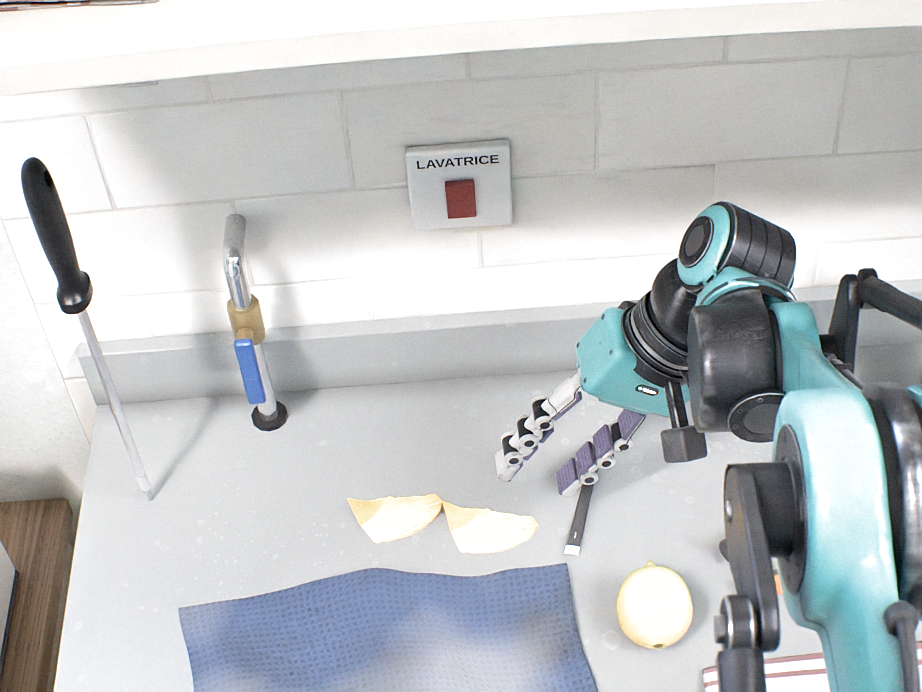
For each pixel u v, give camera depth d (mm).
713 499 1176
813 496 518
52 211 952
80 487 1416
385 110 1084
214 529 1187
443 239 1187
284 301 1233
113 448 1257
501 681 1067
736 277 894
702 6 708
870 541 512
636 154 1127
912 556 512
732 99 1089
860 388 731
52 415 1331
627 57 1056
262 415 1257
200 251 1184
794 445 544
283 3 732
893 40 1051
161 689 1081
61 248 976
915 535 510
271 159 1114
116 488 1224
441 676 1071
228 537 1181
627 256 1212
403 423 1256
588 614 1106
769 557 514
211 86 1058
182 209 1148
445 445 1236
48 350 1264
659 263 1219
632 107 1092
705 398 848
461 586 1128
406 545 1164
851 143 1127
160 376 1267
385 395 1281
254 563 1161
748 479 543
